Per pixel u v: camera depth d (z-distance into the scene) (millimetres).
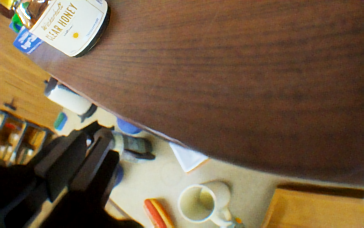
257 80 52
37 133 2343
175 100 74
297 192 119
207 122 57
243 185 217
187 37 92
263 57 55
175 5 115
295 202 115
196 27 91
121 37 142
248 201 183
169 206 280
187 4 107
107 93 113
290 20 53
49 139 2460
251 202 177
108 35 161
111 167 62
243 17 72
